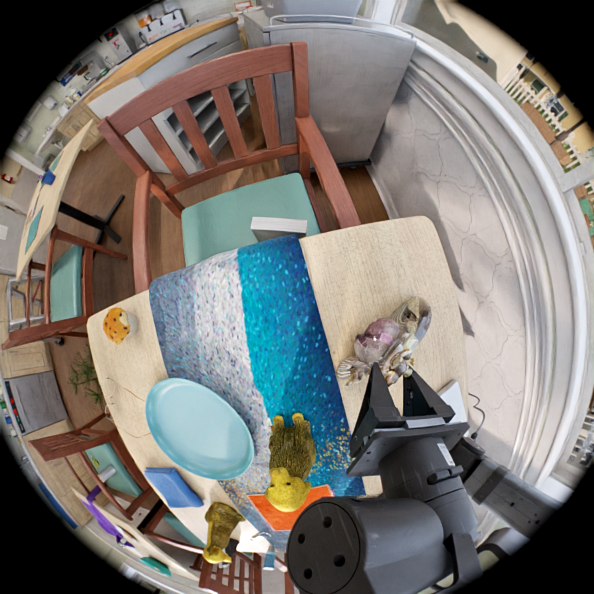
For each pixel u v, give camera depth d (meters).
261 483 0.300
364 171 1.142
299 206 0.635
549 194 0.181
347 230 0.344
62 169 0.372
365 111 0.595
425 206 0.771
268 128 0.460
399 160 0.804
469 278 0.632
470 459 0.164
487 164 0.356
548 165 0.175
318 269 0.338
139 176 0.415
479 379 0.625
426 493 0.070
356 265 0.339
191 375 0.318
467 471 0.156
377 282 0.338
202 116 0.863
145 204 0.414
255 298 0.330
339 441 0.312
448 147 0.479
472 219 0.527
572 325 0.183
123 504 0.780
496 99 0.203
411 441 0.114
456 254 0.675
